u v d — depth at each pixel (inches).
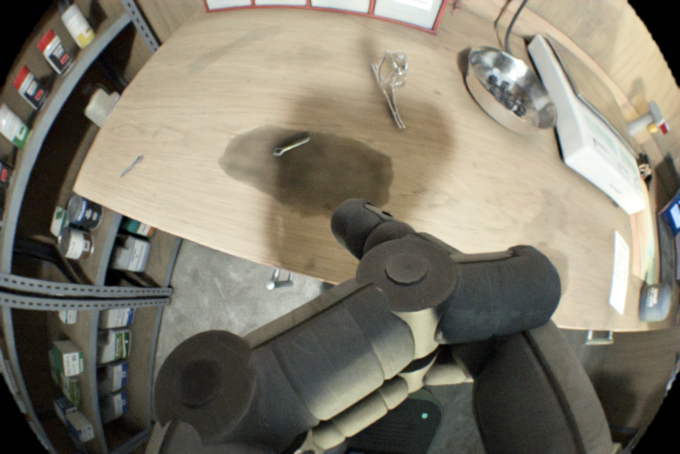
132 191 8.06
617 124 7.49
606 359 37.73
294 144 8.64
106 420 21.41
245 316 40.69
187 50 10.24
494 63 9.86
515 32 12.51
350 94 9.44
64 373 13.12
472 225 8.29
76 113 20.17
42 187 17.06
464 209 8.42
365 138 8.92
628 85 8.15
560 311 7.58
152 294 34.25
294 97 9.30
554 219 8.58
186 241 43.32
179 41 10.56
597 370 37.80
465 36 11.46
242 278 42.28
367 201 3.35
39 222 17.38
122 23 12.54
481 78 9.74
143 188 8.11
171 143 8.63
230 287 41.77
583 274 8.02
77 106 19.77
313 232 7.98
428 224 8.21
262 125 8.91
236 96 9.27
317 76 9.65
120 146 8.58
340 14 11.19
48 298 12.49
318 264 7.74
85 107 18.39
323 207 8.20
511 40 12.21
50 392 12.71
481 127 9.44
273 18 10.96
